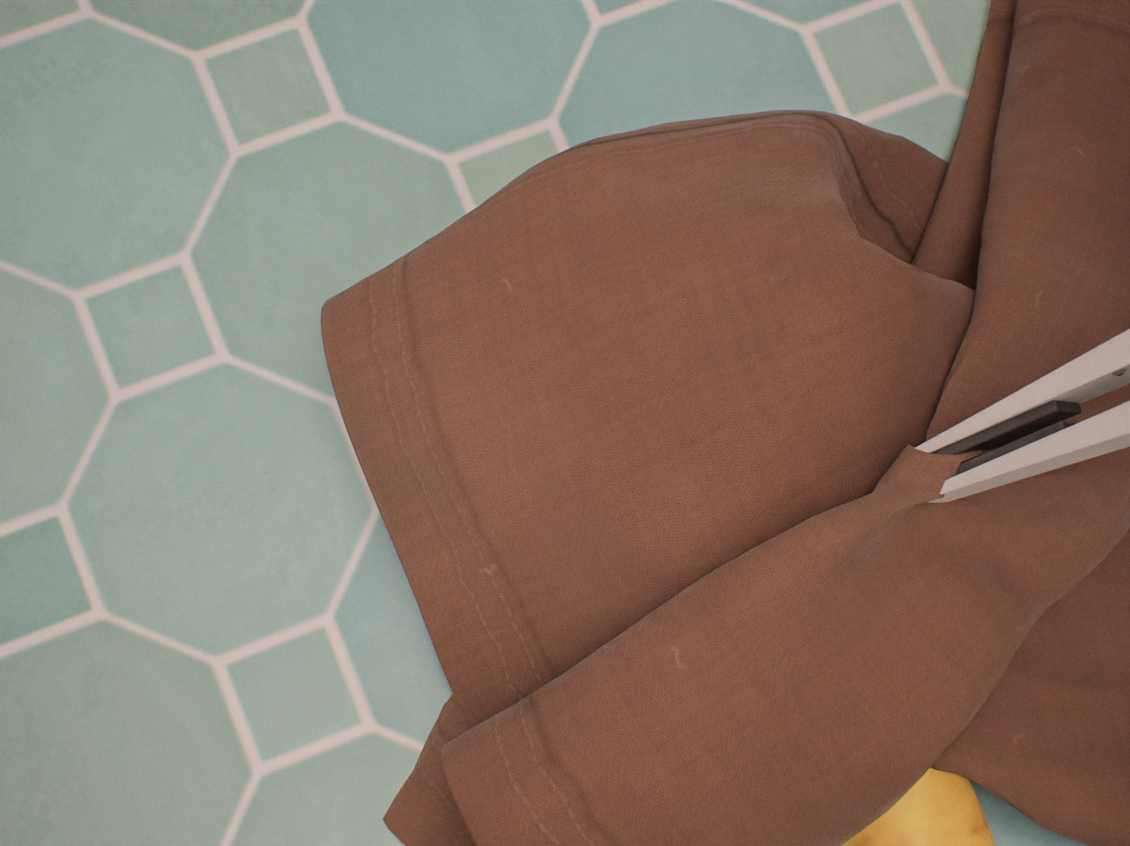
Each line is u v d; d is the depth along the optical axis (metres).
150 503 0.449
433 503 0.433
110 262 0.460
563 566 0.420
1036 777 0.417
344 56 0.474
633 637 0.404
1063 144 0.443
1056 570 0.424
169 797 0.435
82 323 0.457
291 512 0.450
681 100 0.476
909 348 0.418
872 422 0.416
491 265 0.435
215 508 0.449
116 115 0.468
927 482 0.405
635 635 0.404
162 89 0.470
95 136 0.467
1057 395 0.391
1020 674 0.427
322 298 0.461
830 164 0.441
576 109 0.474
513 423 0.424
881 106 0.478
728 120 0.452
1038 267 0.428
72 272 0.459
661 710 0.398
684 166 0.437
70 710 0.438
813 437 0.410
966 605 0.413
